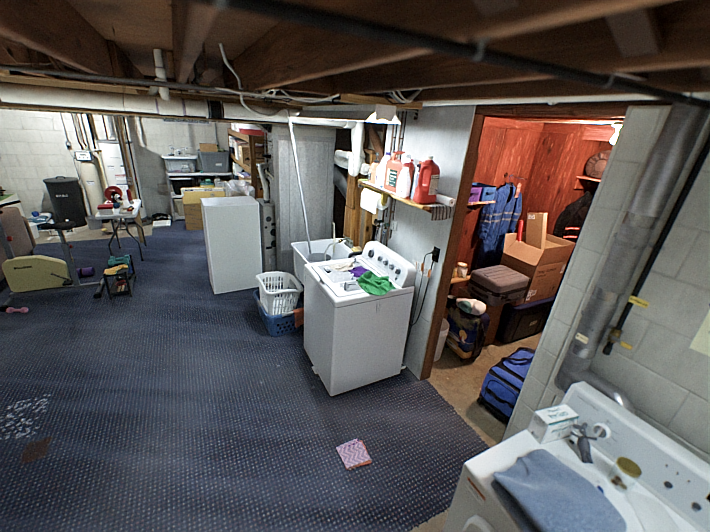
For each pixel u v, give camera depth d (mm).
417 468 2108
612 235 1400
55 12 1105
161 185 6400
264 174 3993
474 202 3051
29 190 5624
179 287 4051
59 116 5429
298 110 2786
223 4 362
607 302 1355
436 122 2259
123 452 2074
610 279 1328
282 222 3703
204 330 3288
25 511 1742
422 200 2180
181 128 6268
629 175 1320
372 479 2023
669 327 1268
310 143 3492
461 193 2171
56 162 5640
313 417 2415
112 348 2954
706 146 1069
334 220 5423
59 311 3419
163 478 1945
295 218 3756
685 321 1223
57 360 2772
